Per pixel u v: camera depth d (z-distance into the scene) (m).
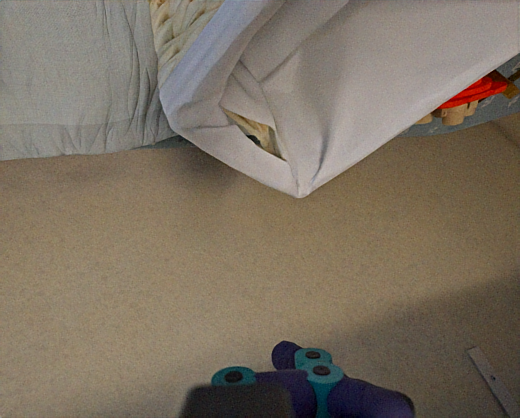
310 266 0.420
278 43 0.250
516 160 0.710
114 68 0.252
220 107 0.179
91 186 0.423
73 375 0.292
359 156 0.226
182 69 0.140
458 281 0.459
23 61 0.228
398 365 0.364
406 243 0.483
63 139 0.294
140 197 0.429
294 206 0.480
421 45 0.198
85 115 0.281
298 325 0.367
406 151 0.637
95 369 0.298
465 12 0.178
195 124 0.152
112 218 0.400
